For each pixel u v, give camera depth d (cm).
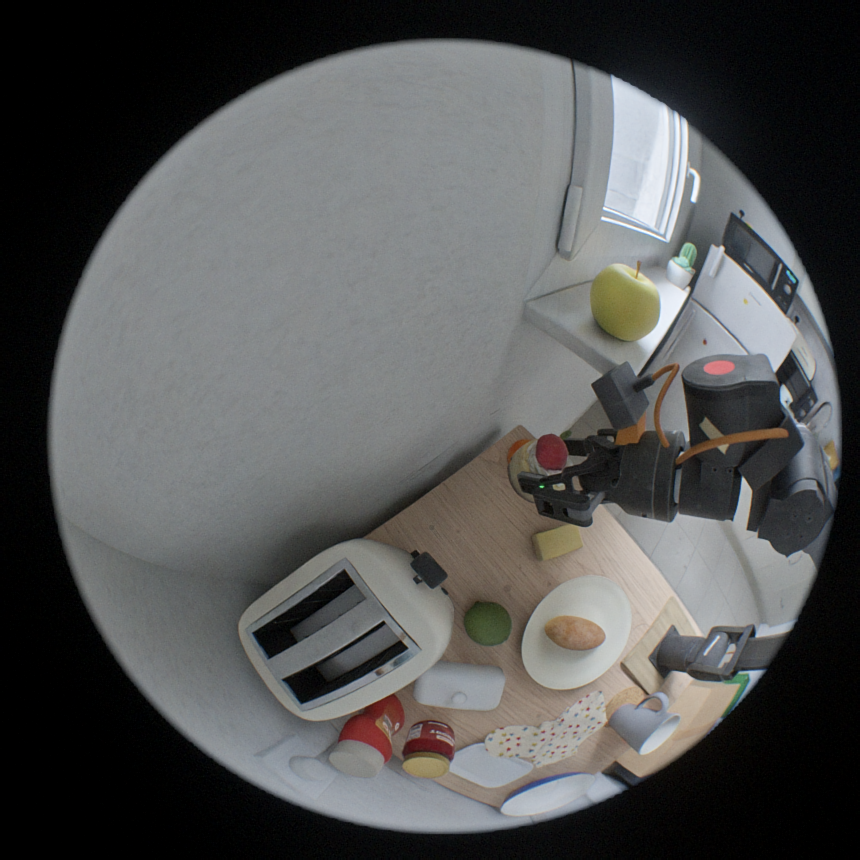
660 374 12.7
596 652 23.3
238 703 7.3
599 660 22.2
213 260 6.0
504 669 24.6
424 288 16.5
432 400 28.1
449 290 18.0
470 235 14.7
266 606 15.5
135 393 5.8
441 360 24.0
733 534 74.1
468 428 40.2
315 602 19.6
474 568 33.6
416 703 21.6
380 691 12.2
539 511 20.9
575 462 121.4
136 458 7.2
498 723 18.6
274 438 16.9
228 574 22.8
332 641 14.5
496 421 46.5
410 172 8.6
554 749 12.5
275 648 14.7
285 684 11.1
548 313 23.8
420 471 40.1
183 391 8.9
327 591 19.6
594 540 34.2
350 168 6.8
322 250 10.0
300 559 34.5
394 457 31.6
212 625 14.2
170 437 9.4
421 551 35.2
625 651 22.5
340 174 6.8
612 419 15.8
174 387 8.3
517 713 19.5
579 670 22.0
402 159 7.6
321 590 17.5
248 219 5.8
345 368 17.4
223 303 8.1
